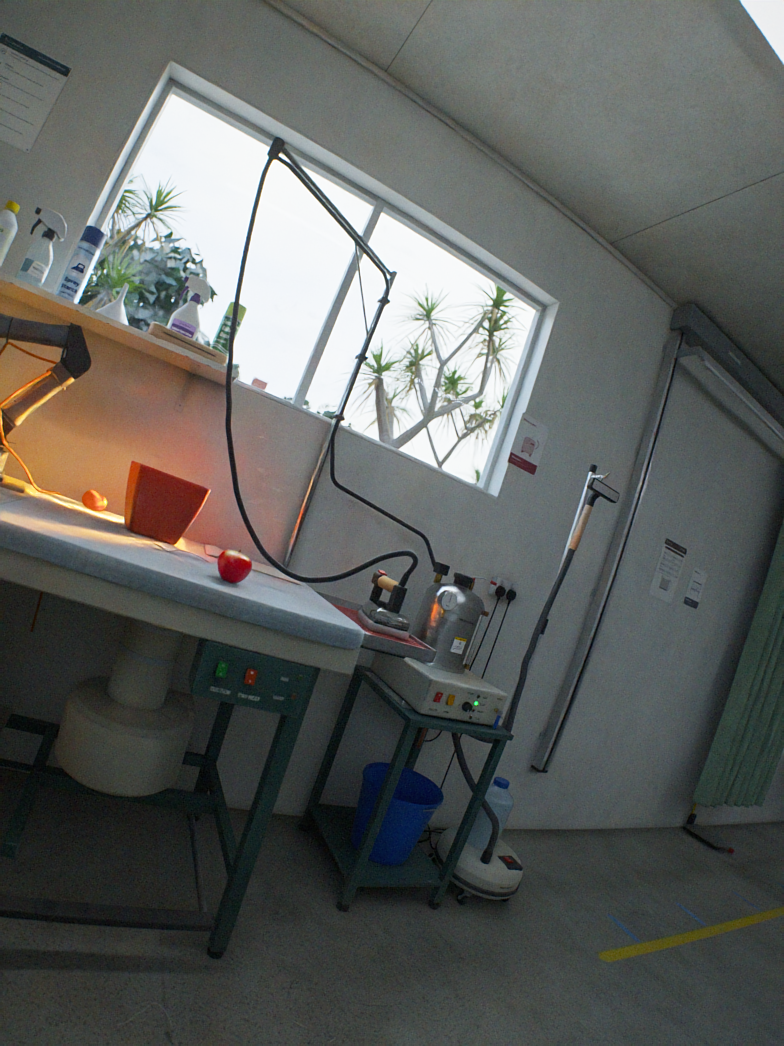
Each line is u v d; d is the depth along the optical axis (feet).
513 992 4.225
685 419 8.415
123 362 4.855
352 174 5.717
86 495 4.435
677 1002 4.577
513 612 7.256
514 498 7.033
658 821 9.637
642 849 8.371
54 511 3.604
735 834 10.431
